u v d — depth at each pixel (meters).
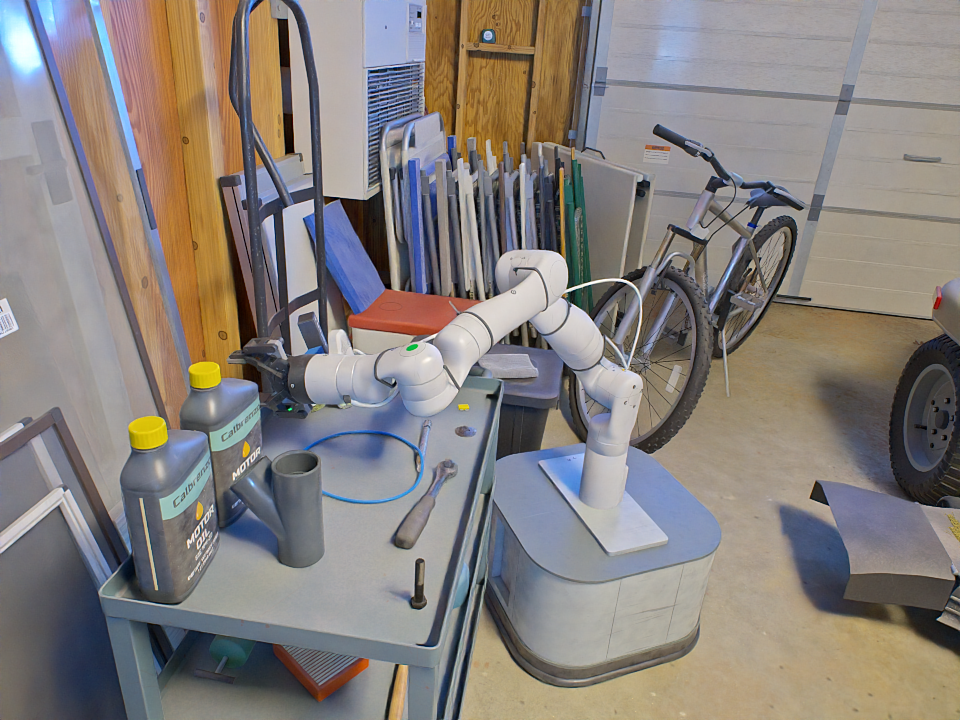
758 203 2.502
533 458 1.748
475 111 3.871
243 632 0.776
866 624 1.708
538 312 1.121
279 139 2.323
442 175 2.444
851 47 3.300
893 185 3.511
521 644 1.515
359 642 0.757
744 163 3.593
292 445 1.141
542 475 1.683
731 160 3.598
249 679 0.986
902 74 3.304
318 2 2.193
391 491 1.044
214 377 0.866
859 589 1.620
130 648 0.821
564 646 1.446
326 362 0.996
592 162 3.211
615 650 1.480
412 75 2.818
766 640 1.642
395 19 2.487
